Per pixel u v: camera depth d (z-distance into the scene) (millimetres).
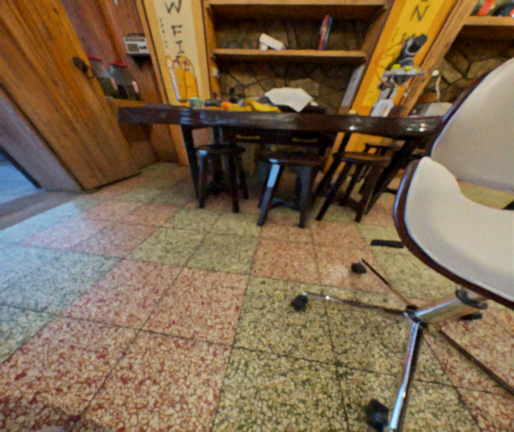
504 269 209
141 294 669
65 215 1140
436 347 545
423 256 242
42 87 1063
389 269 824
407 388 387
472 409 430
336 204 1423
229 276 757
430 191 236
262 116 806
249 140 906
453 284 760
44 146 1159
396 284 750
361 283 748
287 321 599
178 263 812
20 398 420
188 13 1326
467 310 384
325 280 755
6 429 379
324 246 954
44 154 1199
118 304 631
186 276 749
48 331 548
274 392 444
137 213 1193
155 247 902
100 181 1518
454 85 1688
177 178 1847
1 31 884
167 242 939
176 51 1486
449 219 240
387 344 548
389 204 1458
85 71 1240
